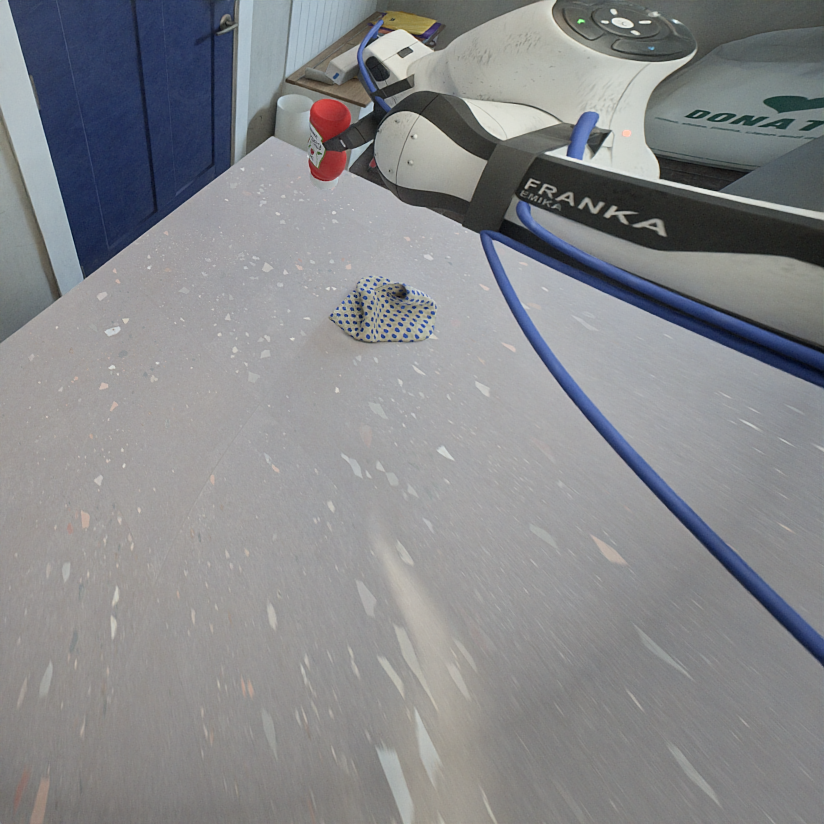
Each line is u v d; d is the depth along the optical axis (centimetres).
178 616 60.9
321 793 57.0
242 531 64.4
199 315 89.0
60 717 59.2
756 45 229.9
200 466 69.1
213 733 57.9
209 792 56.8
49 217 137.6
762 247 24.9
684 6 237.7
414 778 57.8
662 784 60.7
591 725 61.1
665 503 25.2
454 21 285.2
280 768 57.3
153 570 62.8
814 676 66.8
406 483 68.1
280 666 59.4
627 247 26.9
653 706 62.7
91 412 75.8
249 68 196.3
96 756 58.0
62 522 66.4
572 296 90.3
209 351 82.9
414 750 58.3
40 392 79.0
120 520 65.7
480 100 38.9
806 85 211.6
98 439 72.6
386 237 101.8
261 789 56.9
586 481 71.6
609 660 63.4
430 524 66.0
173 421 73.9
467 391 76.6
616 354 83.5
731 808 61.1
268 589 61.8
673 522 71.1
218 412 74.5
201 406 75.4
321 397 75.5
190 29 160.7
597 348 83.8
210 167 205.8
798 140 217.0
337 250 99.7
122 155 157.3
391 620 61.5
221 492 66.9
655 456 75.0
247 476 68.0
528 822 58.1
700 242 25.6
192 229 107.4
